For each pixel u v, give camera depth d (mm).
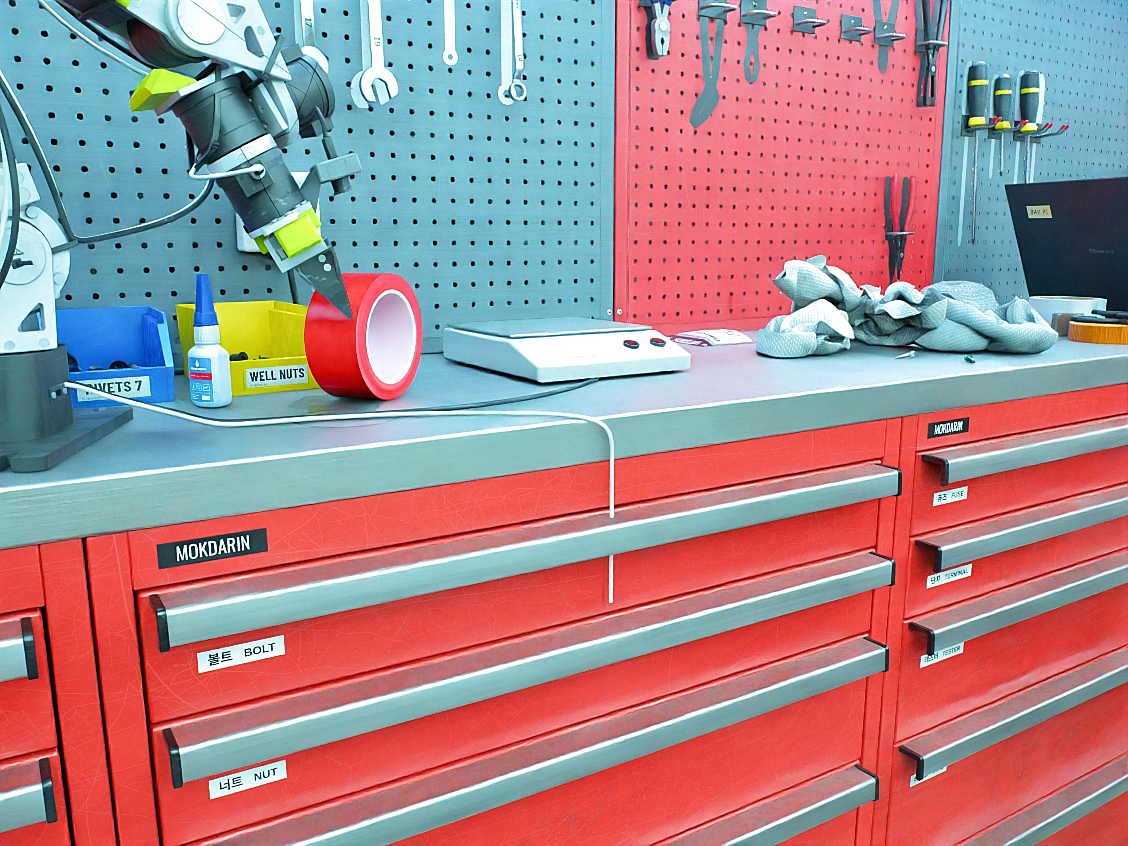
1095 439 1115
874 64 1492
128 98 950
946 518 1034
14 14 887
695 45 1305
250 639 643
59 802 594
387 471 672
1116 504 1166
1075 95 1787
